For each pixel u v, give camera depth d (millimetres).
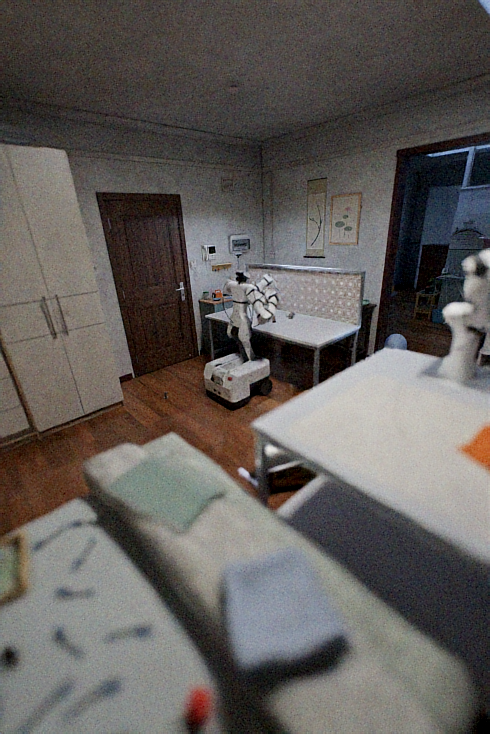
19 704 883
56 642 1012
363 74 2485
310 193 4103
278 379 3841
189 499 1349
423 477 1107
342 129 3579
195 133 3739
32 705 879
